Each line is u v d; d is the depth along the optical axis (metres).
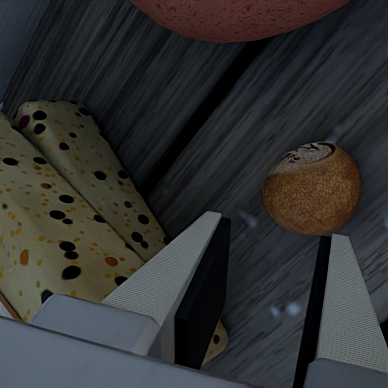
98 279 0.133
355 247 0.149
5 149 0.162
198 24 0.121
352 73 0.143
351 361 0.064
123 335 0.062
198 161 0.177
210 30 0.122
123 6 0.187
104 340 0.061
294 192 0.130
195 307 0.079
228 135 0.169
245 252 0.171
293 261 0.161
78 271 0.132
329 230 0.136
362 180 0.145
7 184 0.147
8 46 0.238
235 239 0.172
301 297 0.161
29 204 0.145
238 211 0.170
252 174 0.165
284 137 0.157
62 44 0.208
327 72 0.147
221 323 0.176
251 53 0.170
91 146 0.187
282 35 0.153
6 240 0.141
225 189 0.172
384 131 0.140
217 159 0.172
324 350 0.066
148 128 0.188
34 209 0.144
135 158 0.193
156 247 0.177
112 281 0.135
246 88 0.163
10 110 0.234
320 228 0.134
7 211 0.141
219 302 0.101
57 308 0.066
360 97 0.142
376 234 0.145
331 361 0.059
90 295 0.128
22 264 0.138
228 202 0.172
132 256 0.148
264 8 0.112
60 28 0.208
